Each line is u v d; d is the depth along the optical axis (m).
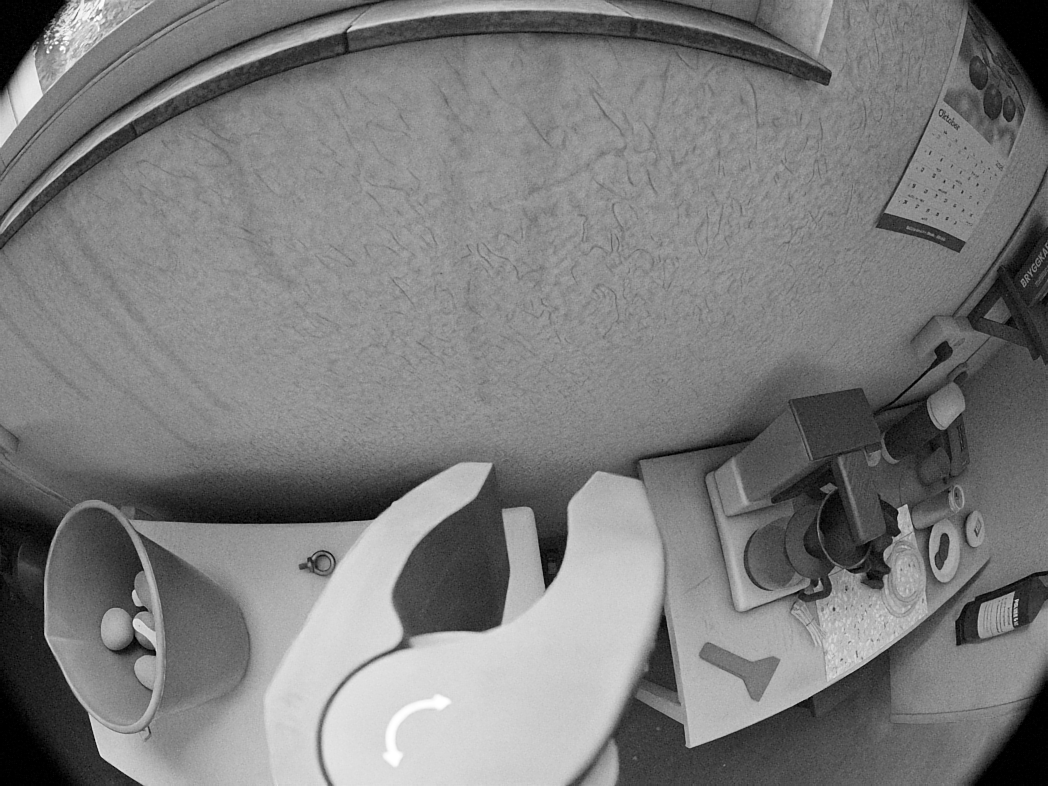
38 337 0.263
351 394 0.490
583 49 0.194
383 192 0.269
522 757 0.053
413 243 0.315
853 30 0.145
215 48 0.185
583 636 0.075
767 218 0.321
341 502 0.850
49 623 0.235
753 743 1.013
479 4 0.164
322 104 0.200
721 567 0.690
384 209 0.282
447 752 0.054
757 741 1.015
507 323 0.417
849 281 0.404
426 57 0.189
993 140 0.168
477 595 0.137
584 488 0.128
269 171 0.230
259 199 0.247
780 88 0.207
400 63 0.189
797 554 0.526
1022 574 0.483
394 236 0.305
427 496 0.126
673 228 0.330
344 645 0.074
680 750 1.037
